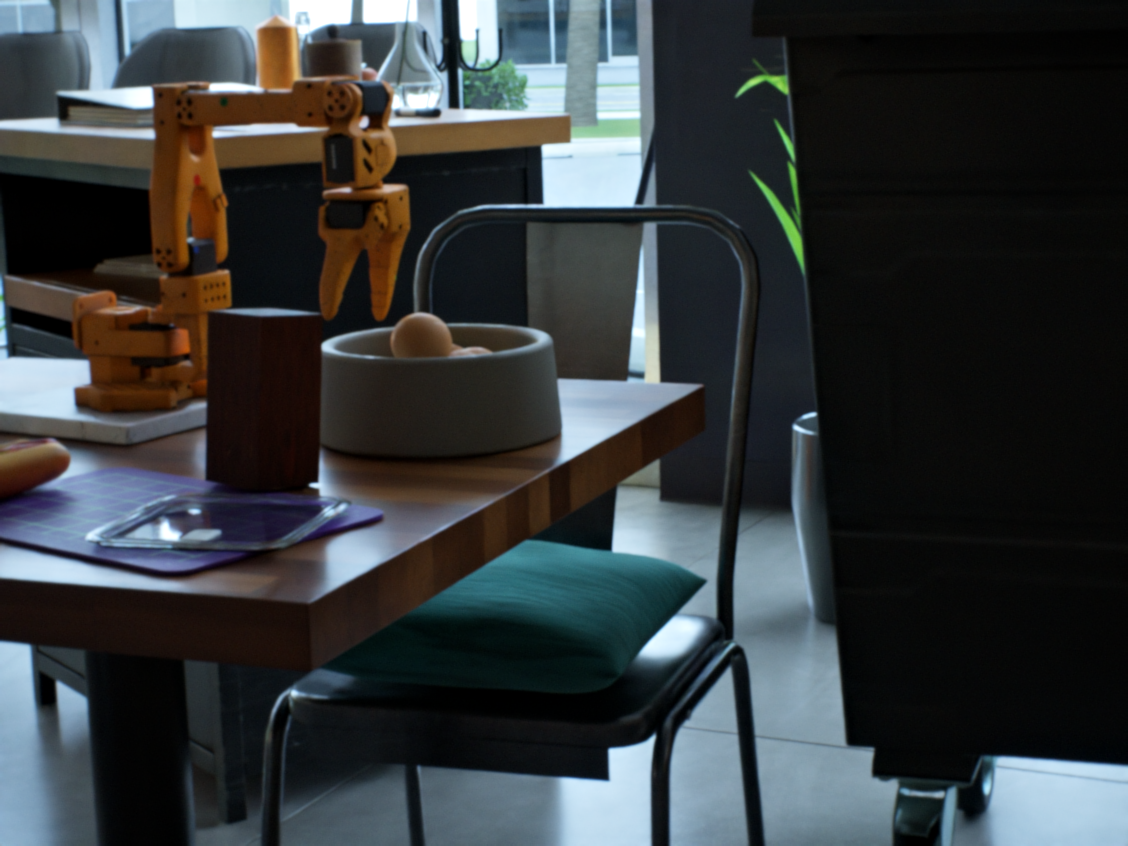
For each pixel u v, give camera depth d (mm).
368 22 4857
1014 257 2280
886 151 2299
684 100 4517
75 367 1995
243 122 1587
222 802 2888
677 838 2791
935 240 2304
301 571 1236
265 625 1182
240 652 1192
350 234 1557
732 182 4504
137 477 1489
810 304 2356
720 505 4642
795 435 3717
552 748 1902
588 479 1561
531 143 2982
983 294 2295
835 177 2324
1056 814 2834
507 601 1935
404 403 1533
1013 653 2358
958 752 2401
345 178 1555
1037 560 2335
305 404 1445
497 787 2994
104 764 1631
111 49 5324
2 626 1249
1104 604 2317
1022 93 2243
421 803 2361
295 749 2928
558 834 2816
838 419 2367
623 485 4874
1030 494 2319
